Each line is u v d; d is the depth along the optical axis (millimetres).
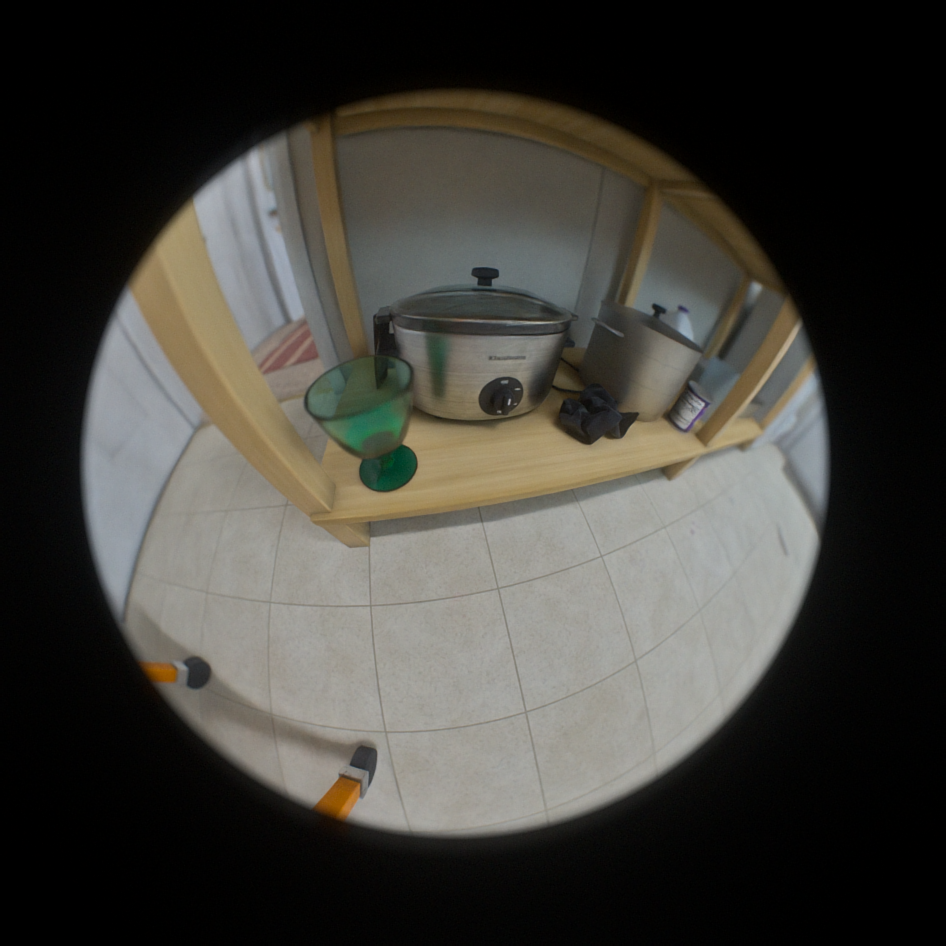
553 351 279
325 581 343
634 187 221
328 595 328
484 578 359
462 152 210
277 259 1157
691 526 384
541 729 187
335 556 375
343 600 325
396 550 390
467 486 291
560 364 519
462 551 391
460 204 323
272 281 1235
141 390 313
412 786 122
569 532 407
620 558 363
